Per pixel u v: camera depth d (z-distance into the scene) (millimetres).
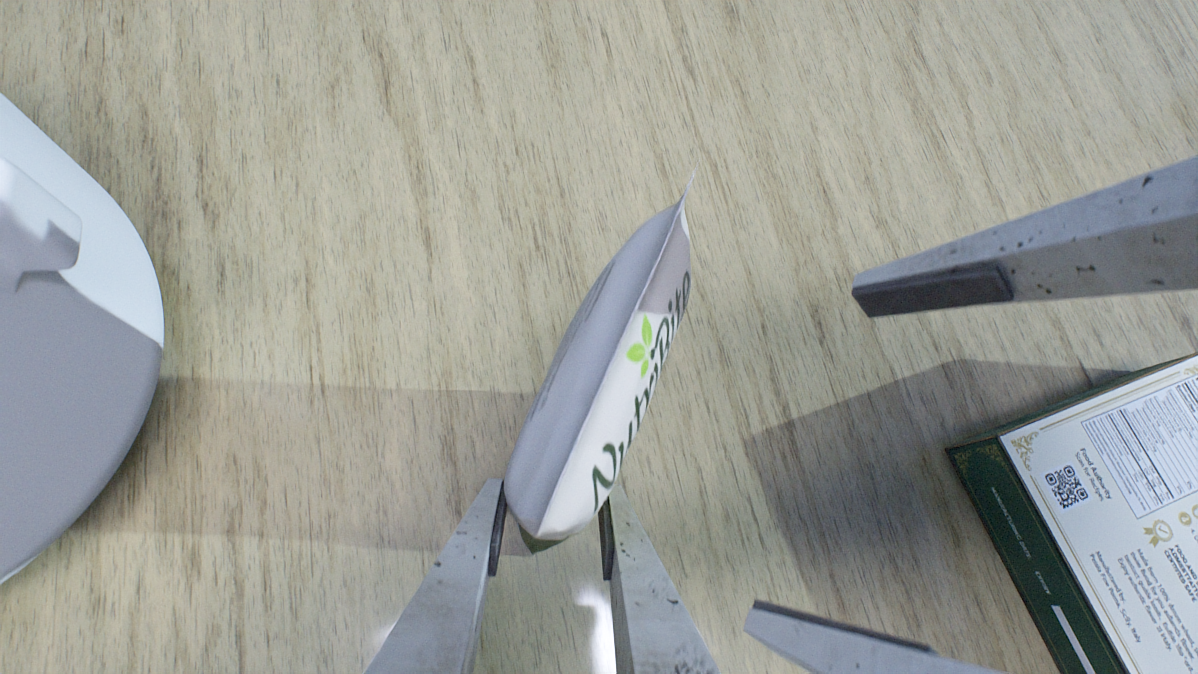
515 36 367
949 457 317
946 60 410
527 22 371
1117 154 403
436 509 276
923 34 415
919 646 97
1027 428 288
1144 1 456
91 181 231
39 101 312
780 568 289
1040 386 340
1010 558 298
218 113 324
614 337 127
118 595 249
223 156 316
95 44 327
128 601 249
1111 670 264
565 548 278
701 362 316
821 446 311
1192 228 109
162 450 268
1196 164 112
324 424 281
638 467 295
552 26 373
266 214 309
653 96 367
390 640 122
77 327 192
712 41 387
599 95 362
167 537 258
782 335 328
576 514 122
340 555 265
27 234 152
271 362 287
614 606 157
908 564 298
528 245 324
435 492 278
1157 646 263
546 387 140
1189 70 439
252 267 300
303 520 267
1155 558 276
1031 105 407
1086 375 346
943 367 335
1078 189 389
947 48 413
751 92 378
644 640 129
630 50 376
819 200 359
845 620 285
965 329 345
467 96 349
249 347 287
